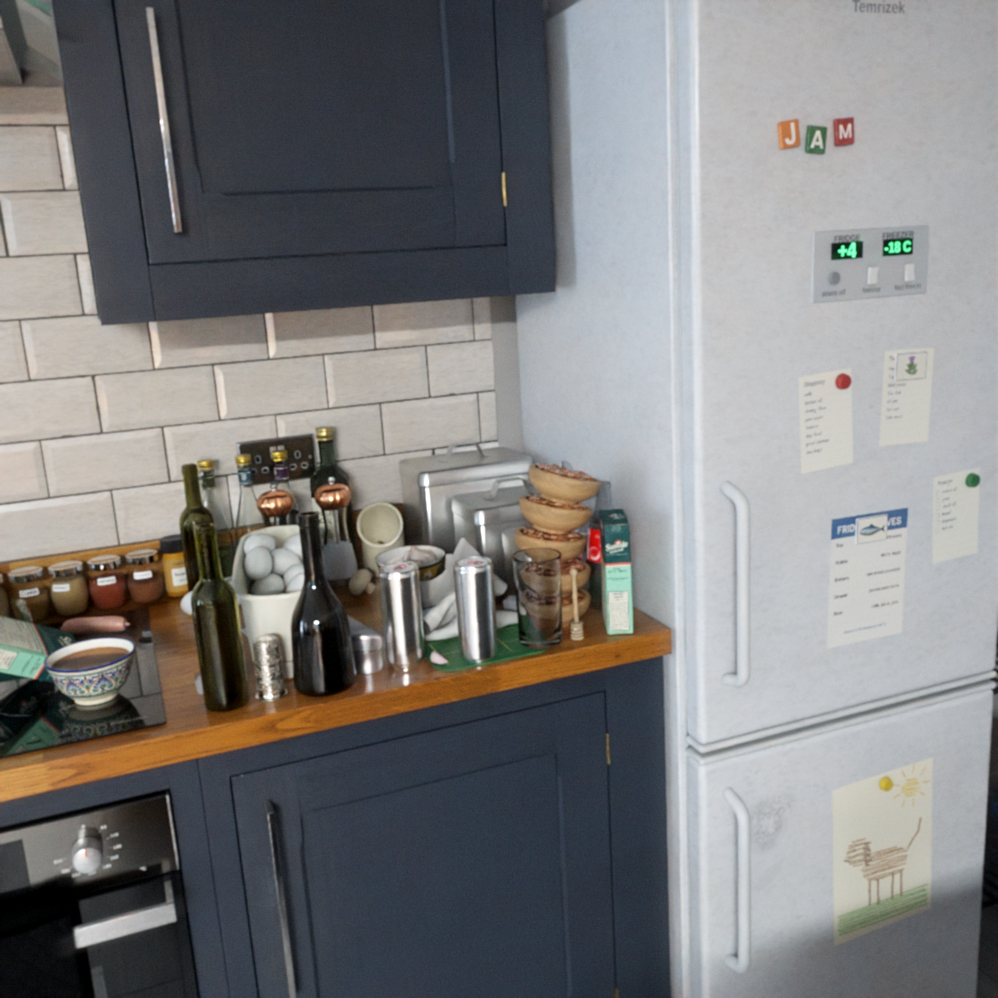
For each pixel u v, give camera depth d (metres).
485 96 1.592
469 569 1.428
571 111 1.650
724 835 1.595
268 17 1.463
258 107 1.482
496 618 1.571
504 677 1.462
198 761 1.344
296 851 1.422
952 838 1.789
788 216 1.414
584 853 1.607
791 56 1.366
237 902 1.405
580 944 1.640
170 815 1.332
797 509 1.521
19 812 1.272
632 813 1.626
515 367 2.062
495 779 1.530
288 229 1.522
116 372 1.780
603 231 1.605
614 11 1.481
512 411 2.079
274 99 1.488
